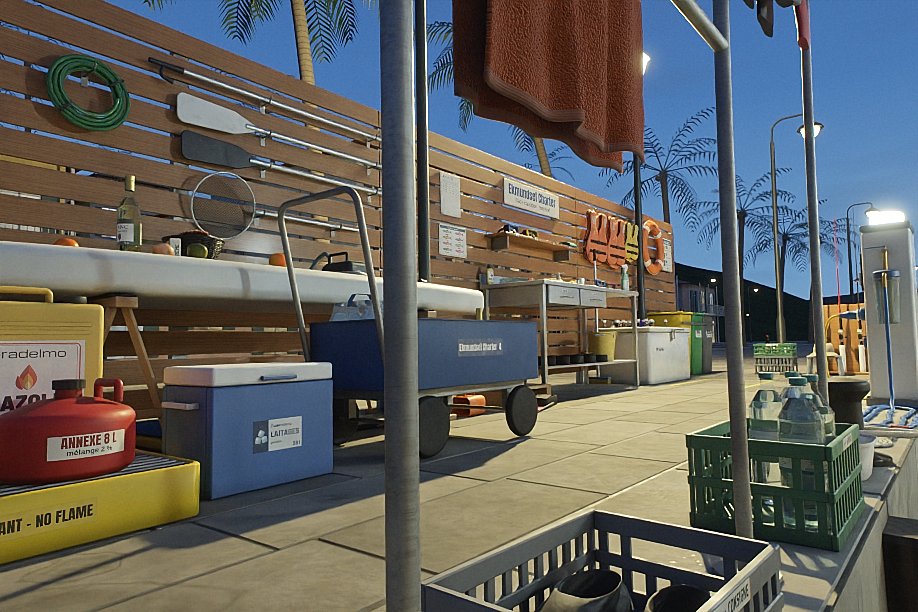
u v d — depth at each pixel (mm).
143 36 2909
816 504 1214
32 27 2566
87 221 2675
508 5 541
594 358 5054
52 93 2538
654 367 5843
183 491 1489
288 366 1873
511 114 603
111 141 2770
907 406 3546
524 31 551
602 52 672
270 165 3308
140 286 2066
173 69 2959
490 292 4805
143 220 2856
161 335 2890
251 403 1769
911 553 1447
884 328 3690
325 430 1968
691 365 7332
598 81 668
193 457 1725
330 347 2347
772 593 802
